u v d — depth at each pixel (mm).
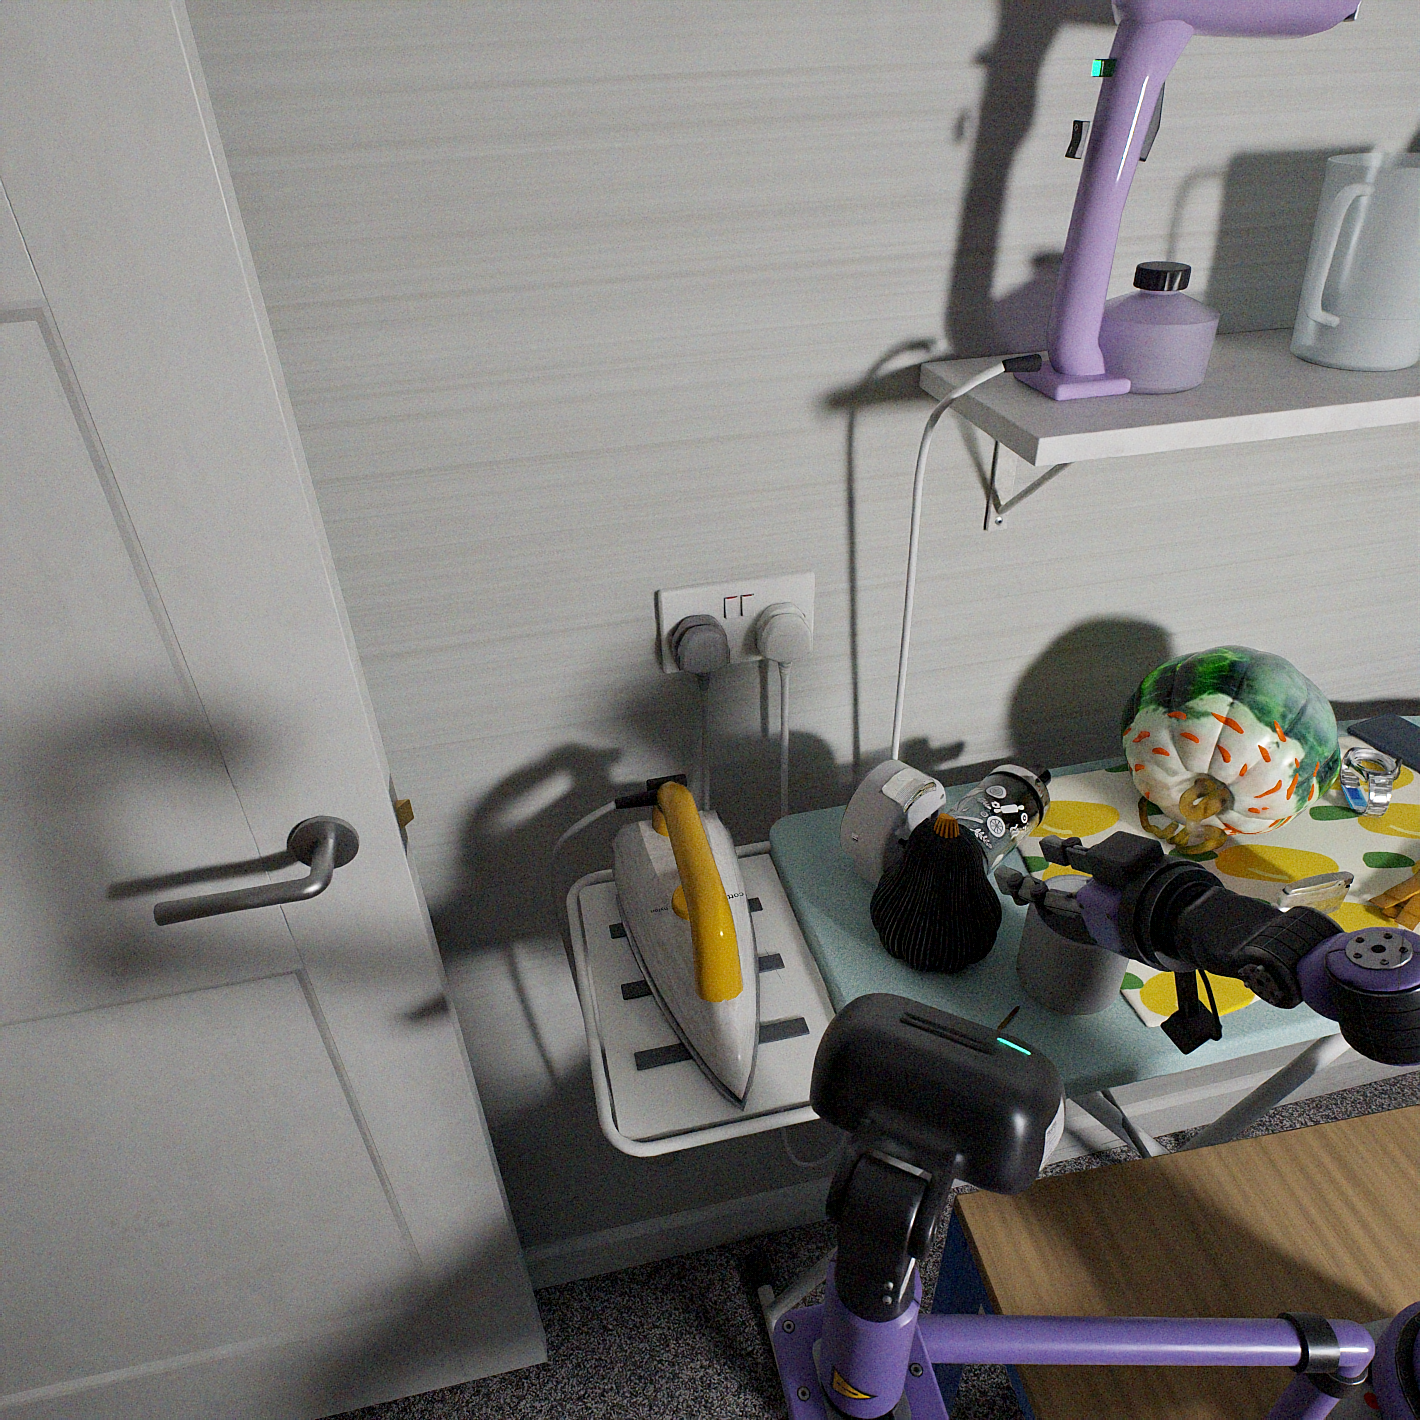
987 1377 1340
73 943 799
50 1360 1125
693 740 977
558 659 893
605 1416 1318
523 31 631
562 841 857
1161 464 920
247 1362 1200
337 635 702
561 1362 1375
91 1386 1158
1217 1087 1590
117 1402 1187
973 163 736
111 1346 1135
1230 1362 419
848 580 914
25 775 716
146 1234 1036
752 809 1044
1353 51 751
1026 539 933
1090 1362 412
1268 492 965
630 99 665
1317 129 778
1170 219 793
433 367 732
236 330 581
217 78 610
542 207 690
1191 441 678
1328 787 858
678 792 815
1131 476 920
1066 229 779
